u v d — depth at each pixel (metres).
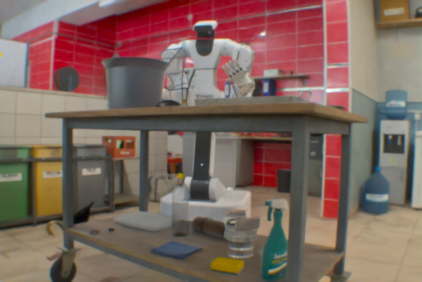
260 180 5.381
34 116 3.049
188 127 1.209
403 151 3.808
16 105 2.900
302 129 0.970
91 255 2.117
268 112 0.956
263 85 5.351
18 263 1.867
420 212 3.422
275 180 5.236
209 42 2.103
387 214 3.384
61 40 6.270
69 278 1.653
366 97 3.758
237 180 5.122
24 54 3.078
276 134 5.230
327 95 3.289
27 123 2.994
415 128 4.104
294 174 0.983
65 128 1.644
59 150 2.863
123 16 7.229
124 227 1.726
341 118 1.135
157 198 3.910
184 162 3.959
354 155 3.331
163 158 4.469
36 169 2.701
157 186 3.905
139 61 1.467
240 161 5.103
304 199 0.980
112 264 1.990
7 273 1.706
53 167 2.824
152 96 1.527
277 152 5.219
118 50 7.300
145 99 1.506
